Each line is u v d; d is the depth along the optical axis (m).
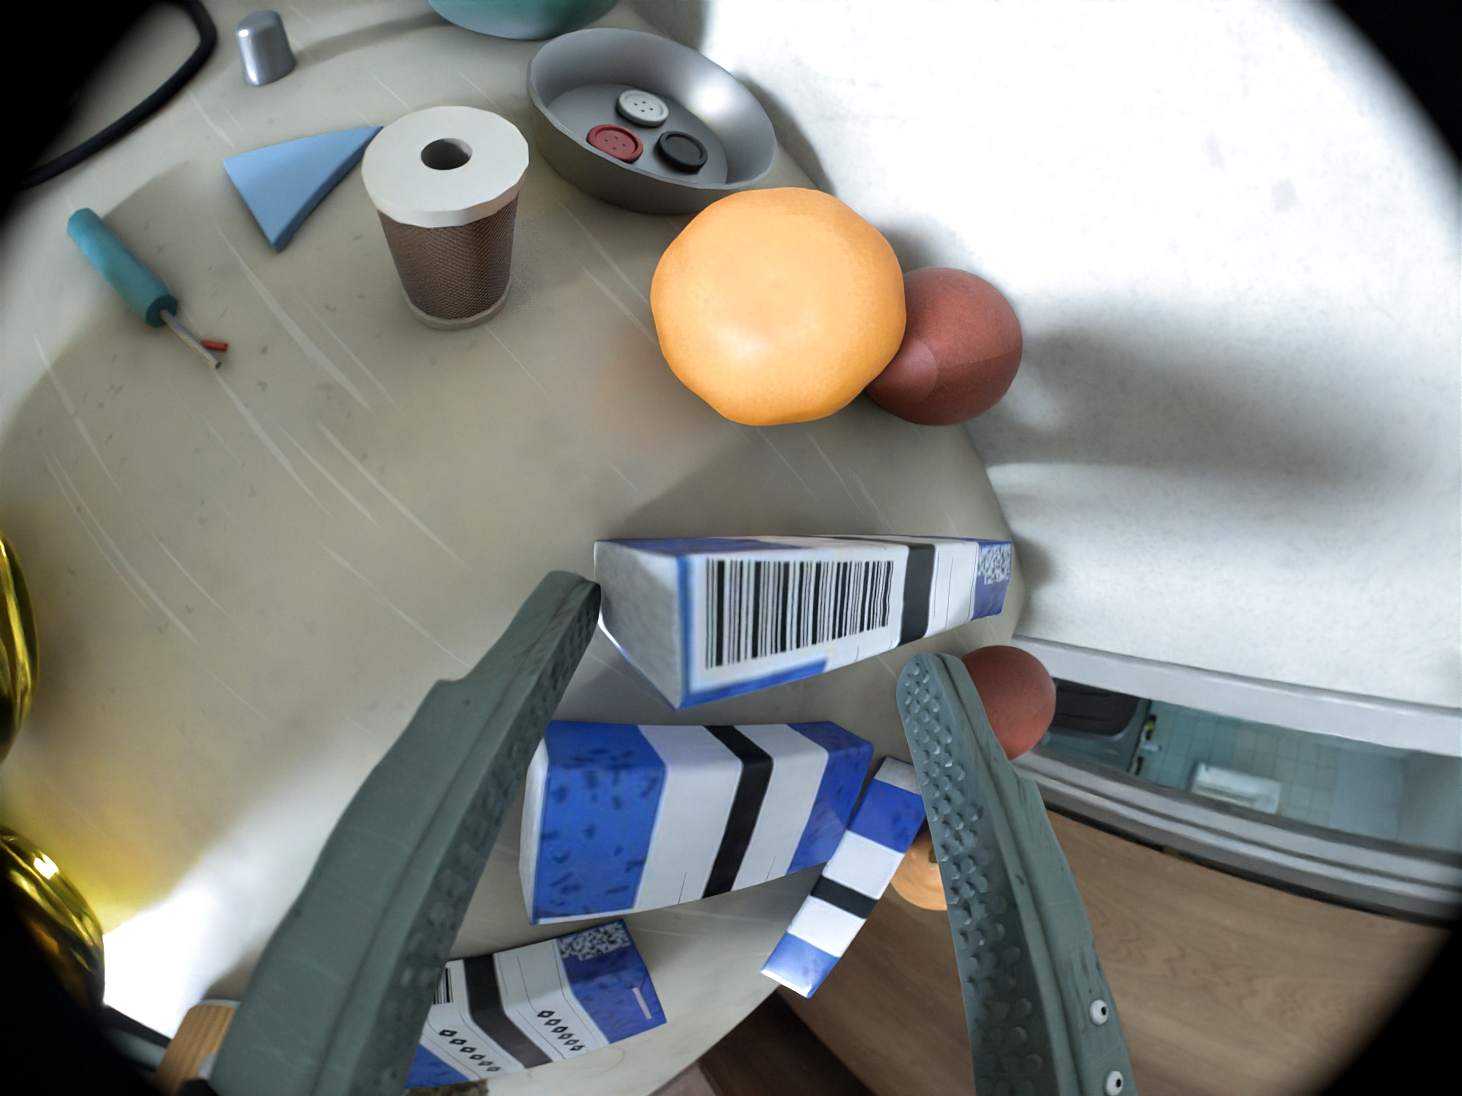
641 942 0.107
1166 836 0.509
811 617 0.064
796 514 0.131
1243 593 0.128
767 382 0.075
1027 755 0.913
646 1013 0.081
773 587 0.059
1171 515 0.140
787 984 0.103
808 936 0.110
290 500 0.057
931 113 0.083
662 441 0.105
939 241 0.125
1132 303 0.094
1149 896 0.425
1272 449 0.082
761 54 0.086
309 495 0.060
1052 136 0.067
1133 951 0.359
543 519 0.090
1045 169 0.078
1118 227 0.077
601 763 0.079
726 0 0.067
